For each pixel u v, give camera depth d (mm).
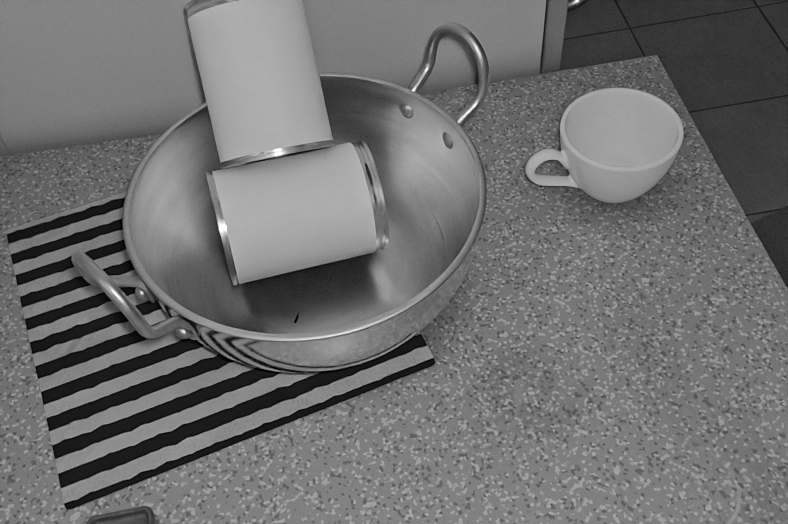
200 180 715
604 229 718
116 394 648
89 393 650
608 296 679
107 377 657
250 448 618
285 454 613
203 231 713
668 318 664
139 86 783
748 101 2071
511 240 716
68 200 766
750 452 599
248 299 688
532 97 814
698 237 708
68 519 594
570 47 2216
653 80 819
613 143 750
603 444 606
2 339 683
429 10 775
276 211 631
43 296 704
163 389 648
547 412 623
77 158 796
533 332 663
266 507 591
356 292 687
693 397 625
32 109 783
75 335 680
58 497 604
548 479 593
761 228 915
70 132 807
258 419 630
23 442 630
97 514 595
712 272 687
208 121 703
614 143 750
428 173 715
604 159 752
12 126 793
